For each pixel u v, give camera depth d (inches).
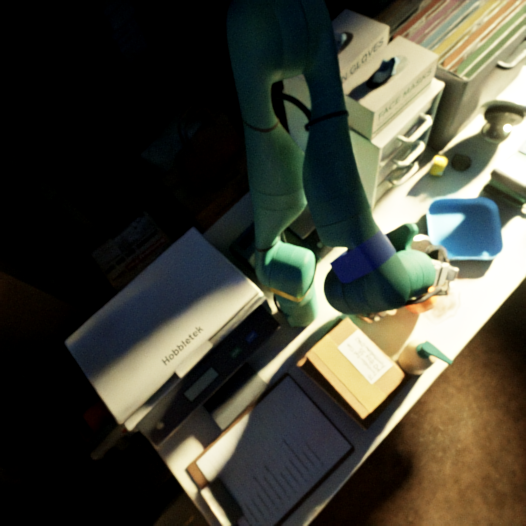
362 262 17.76
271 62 16.45
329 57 16.94
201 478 35.89
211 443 36.90
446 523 54.79
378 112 31.44
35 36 119.40
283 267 28.49
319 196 17.83
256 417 37.01
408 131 37.82
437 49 37.33
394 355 37.02
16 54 117.59
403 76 31.88
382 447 59.81
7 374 60.52
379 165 36.95
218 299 36.16
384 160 37.06
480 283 38.11
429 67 32.30
